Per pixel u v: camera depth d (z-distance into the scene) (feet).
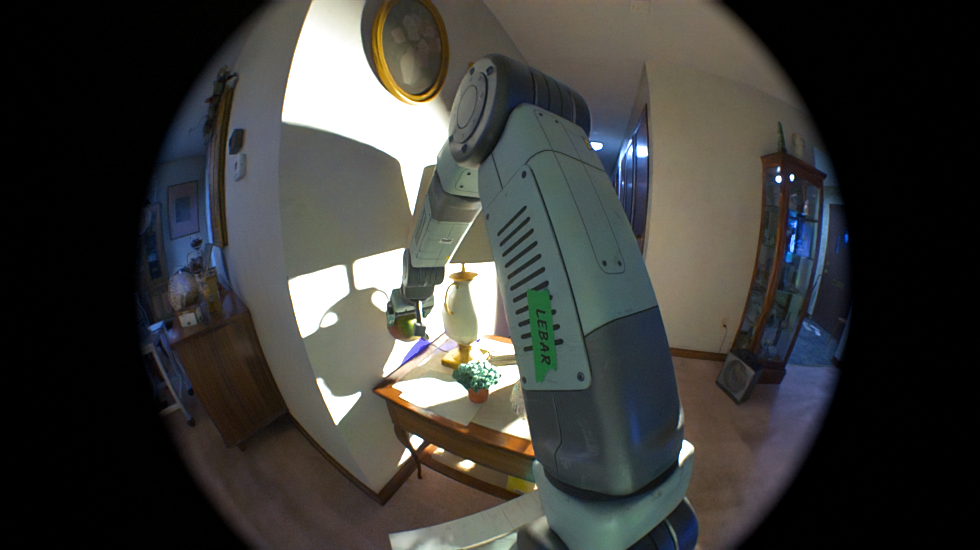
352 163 1.815
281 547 1.078
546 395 0.398
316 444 2.893
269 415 2.782
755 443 2.306
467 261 1.966
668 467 0.262
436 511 2.409
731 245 4.455
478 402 2.207
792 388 2.996
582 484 0.292
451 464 2.739
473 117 0.509
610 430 0.287
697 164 4.366
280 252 1.423
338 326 1.946
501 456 1.874
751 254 4.200
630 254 0.416
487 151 0.518
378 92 1.817
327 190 1.652
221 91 1.605
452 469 2.661
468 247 1.960
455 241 1.165
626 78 5.237
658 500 0.248
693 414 3.654
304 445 2.957
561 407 0.366
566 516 0.300
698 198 4.604
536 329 0.413
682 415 0.329
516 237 0.452
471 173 0.741
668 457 0.266
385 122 2.020
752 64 1.919
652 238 5.412
